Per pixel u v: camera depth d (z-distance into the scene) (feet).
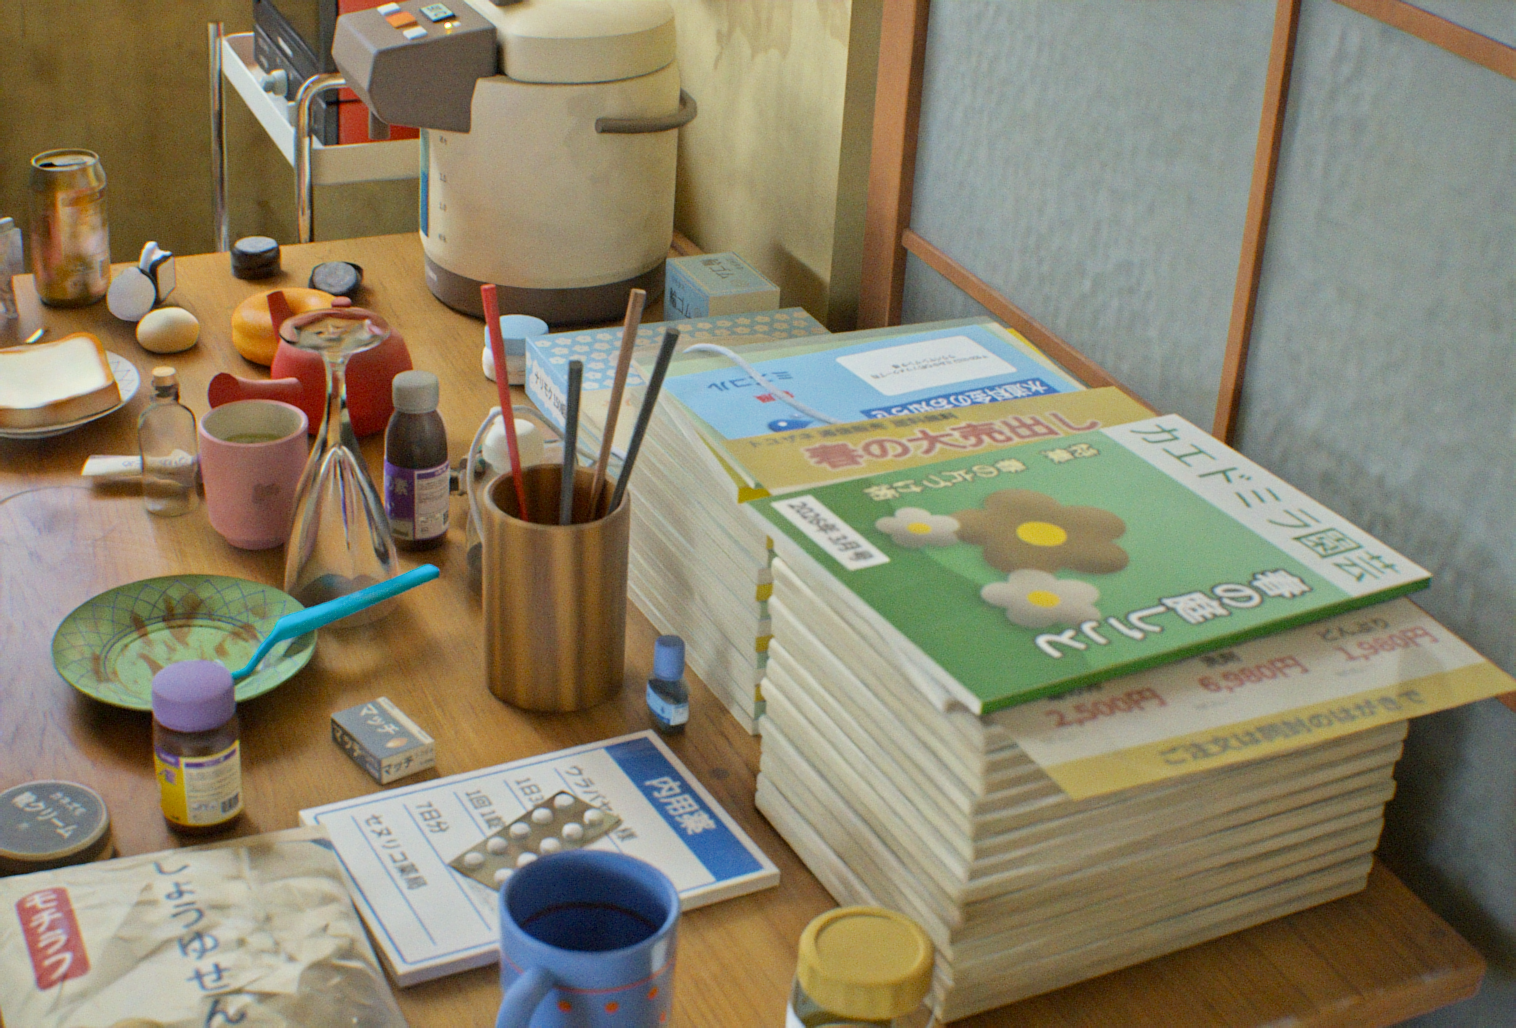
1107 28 4.576
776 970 3.547
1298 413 4.164
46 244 5.748
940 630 3.315
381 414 5.182
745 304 5.710
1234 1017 3.492
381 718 4.046
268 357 5.511
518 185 5.683
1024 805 3.305
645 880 3.283
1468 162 3.613
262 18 7.332
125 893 3.370
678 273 5.818
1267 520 3.716
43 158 5.783
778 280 6.166
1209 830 3.530
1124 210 4.623
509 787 3.917
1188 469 3.878
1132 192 4.584
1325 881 3.741
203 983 3.169
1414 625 3.473
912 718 3.383
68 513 4.796
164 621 4.352
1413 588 3.560
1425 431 3.823
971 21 5.097
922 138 5.403
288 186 9.100
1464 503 3.751
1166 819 3.462
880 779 3.503
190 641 4.306
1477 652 3.759
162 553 4.661
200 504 4.873
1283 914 3.732
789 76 5.913
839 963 3.144
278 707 4.152
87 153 5.814
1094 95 4.662
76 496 4.871
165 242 8.982
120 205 8.828
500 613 4.142
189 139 8.827
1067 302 4.889
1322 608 3.455
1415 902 3.794
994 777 3.230
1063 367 4.945
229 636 4.333
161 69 8.644
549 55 5.540
